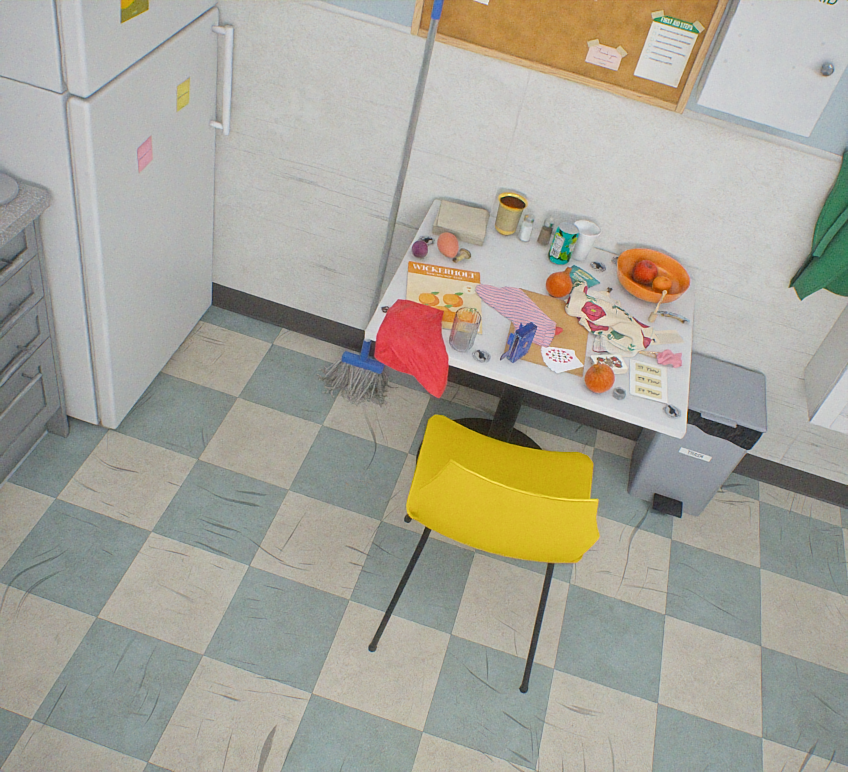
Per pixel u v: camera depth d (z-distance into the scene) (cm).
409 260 248.2
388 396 313.3
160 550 251.4
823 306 266.3
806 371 279.8
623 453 314.3
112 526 254.1
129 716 216.0
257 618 241.7
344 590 253.2
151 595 240.7
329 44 253.4
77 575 240.8
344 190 284.3
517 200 264.0
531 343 225.5
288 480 278.1
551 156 258.1
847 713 253.6
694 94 235.6
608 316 239.3
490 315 237.0
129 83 213.6
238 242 309.6
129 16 203.2
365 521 272.2
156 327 280.1
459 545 272.1
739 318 276.8
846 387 252.2
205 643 233.6
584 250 260.6
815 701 254.6
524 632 254.0
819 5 202.0
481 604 258.2
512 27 235.4
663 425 218.1
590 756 230.4
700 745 238.2
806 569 290.6
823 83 212.8
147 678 223.7
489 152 262.5
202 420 289.4
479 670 242.7
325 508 272.9
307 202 291.1
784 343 278.4
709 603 273.4
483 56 244.0
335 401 306.7
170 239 268.5
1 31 191.5
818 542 300.4
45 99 200.2
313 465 284.4
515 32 236.0
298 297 318.9
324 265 306.3
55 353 249.8
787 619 274.3
